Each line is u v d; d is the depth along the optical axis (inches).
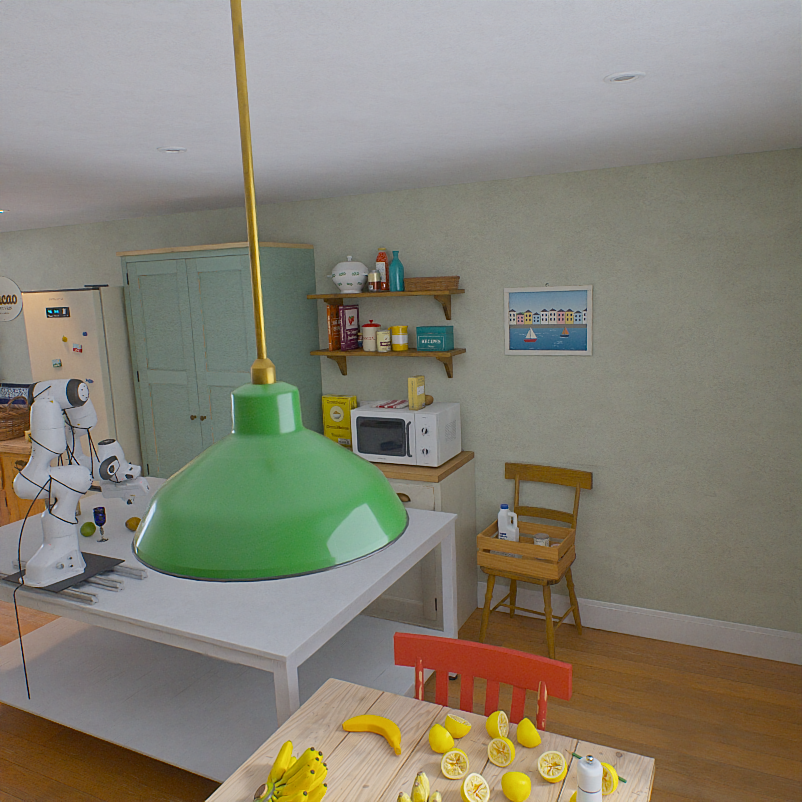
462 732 63.70
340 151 100.71
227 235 166.58
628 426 133.14
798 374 119.04
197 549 30.67
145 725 101.43
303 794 53.02
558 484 141.32
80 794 101.13
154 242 176.99
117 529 121.36
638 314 128.73
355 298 154.31
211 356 149.03
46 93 66.12
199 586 96.59
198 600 92.23
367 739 64.99
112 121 77.85
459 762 59.56
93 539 116.88
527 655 67.58
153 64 58.98
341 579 96.99
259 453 33.39
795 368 119.08
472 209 139.03
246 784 59.73
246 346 144.25
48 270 195.93
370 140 93.85
